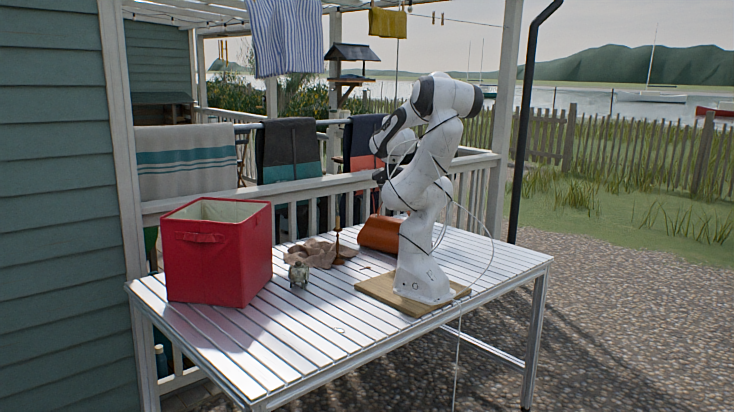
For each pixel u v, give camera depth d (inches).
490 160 137.74
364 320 59.43
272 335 56.13
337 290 67.43
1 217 63.98
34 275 67.91
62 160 67.36
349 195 105.92
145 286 68.03
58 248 69.04
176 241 60.35
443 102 56.32
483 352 94.16
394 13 103.46
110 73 68.36
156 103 273.85
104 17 66.47
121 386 79.51
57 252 69.01
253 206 69.18
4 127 62.38
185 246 60.38
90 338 74.37
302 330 56.76
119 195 72.51
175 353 86.74
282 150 97.66
